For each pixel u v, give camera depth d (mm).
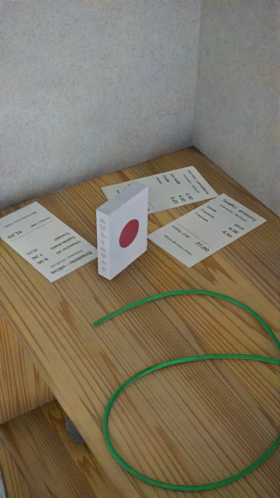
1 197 943
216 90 969
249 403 692
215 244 864
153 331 761
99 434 665
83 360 731
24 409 1137
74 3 837
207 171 977
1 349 1031
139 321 771
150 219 899
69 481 1052
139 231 824
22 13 810
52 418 1134
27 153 925
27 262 839
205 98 998
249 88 905
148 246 862
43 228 884
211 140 1021
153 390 703
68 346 744
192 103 1023
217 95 971
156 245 863
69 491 1039
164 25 921
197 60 982
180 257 846
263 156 929
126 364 727
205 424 674
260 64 871
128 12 882
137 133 1002
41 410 1145
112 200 778
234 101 942
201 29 950
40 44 845
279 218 903
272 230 886
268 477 633
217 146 1013
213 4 909
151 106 987
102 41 887
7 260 841
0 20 801
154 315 778
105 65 909
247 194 940
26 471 1063
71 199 928
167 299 796
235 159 986
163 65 957
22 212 907
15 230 880
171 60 959
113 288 808
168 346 745
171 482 629
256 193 970
